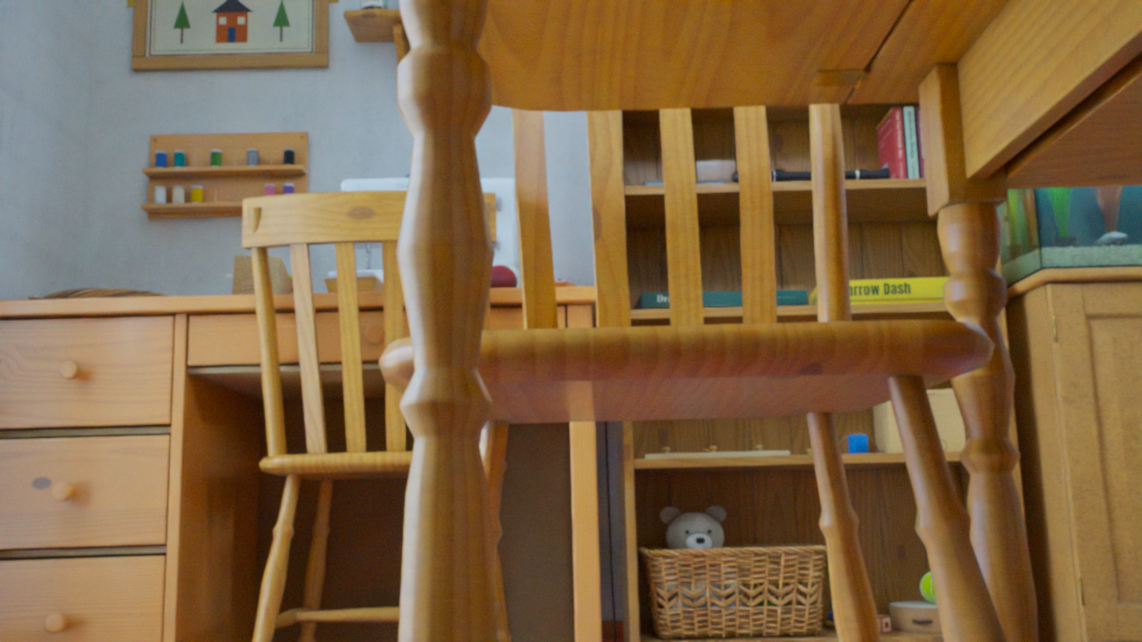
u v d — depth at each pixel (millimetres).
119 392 2048
